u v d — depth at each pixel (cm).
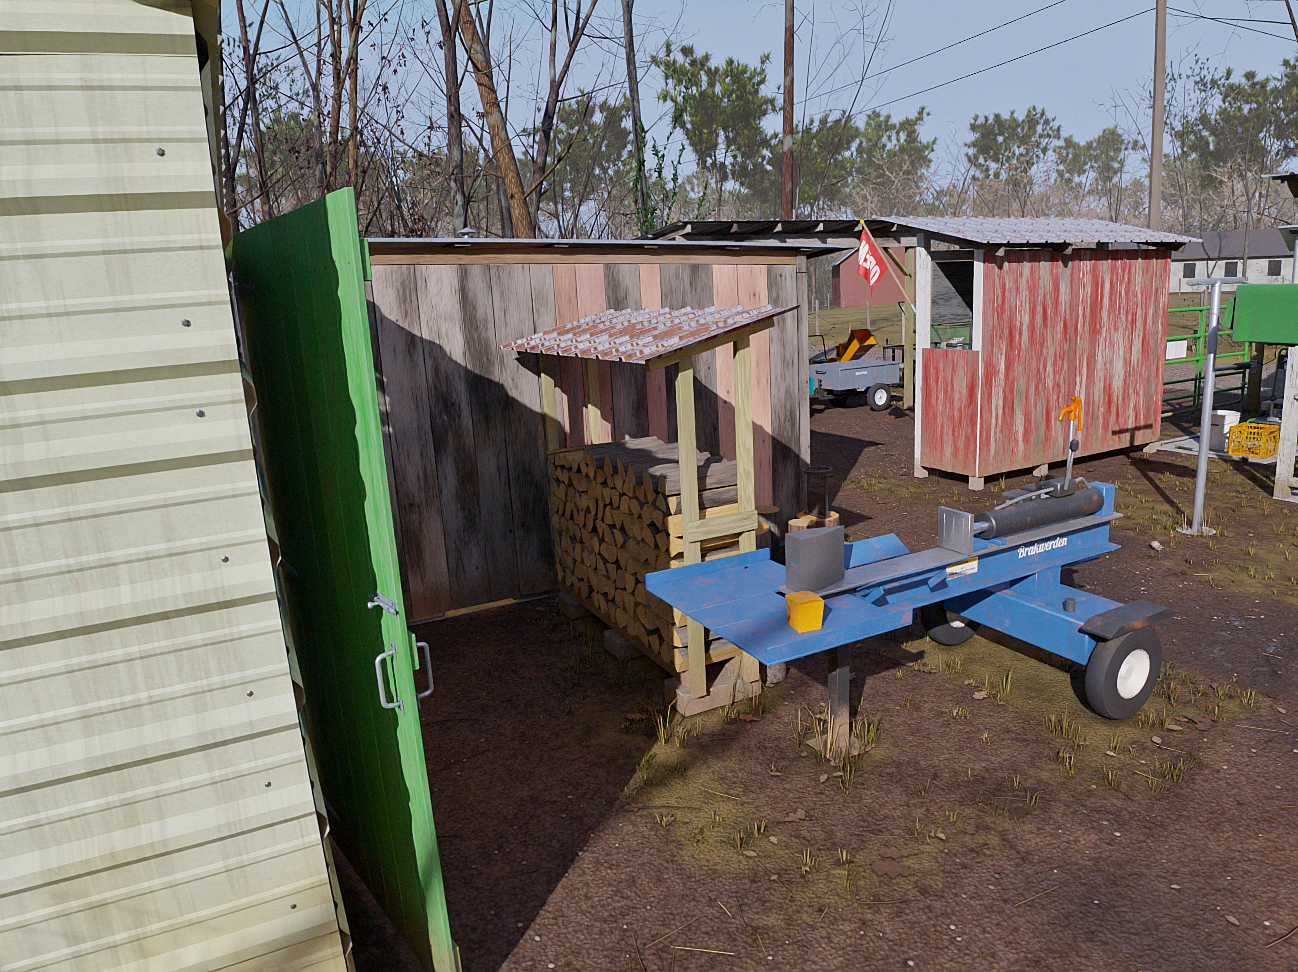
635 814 293.7
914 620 448.7
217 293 147.6
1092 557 399.8
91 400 141.9
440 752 342.1
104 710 150.8
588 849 275.9
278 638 163.3
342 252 168.6
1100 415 768.9
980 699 359.3
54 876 149.3
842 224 1082.3
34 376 135.0
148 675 153.7
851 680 384.8
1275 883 234.5
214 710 160.0
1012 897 240.3
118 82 134.6
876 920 235.8
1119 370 770.4
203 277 146.5
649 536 366.5
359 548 194.0
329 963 180.0
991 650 405.8
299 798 168.6
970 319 762.8
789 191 1737.4
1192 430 922.3
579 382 501.9
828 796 297.2
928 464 757.6
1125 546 546.2
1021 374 710.4
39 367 135.1
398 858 219.1
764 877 257.4
